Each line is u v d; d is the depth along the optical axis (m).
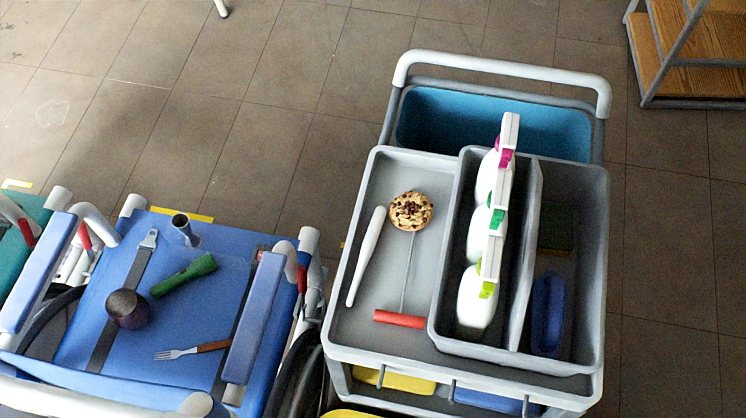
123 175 2.271
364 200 1.181
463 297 0.939
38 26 2.655
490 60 1.238
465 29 2.599
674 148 2.284
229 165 2.284
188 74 2.505
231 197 2.216
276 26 2.628
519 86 2.442
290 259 1.369
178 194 2.226
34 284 1.251
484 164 1.041
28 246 1.549
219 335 1.429
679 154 2.271
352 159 2.287
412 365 1.008
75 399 0.938
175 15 2.672
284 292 1.475
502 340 1.035
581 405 0.986
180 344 1.421
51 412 0.937
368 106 2.408
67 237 1.314
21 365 1.208
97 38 2.613
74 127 2.384
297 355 1.375
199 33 2.618
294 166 2.276
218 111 2.409
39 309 1.503
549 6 2.656
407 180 1.224
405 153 1.214
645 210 2.158
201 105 2.425
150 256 1.530
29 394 0.941
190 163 2.291
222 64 2.528
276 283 1.244
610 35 2.567
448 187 1.214
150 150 2.324
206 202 2.208
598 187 1.104
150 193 2.231
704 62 2.149
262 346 1.411
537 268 1.122
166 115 2.404
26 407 0.944
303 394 1.561
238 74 2.500
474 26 2.607
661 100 2.362
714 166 2.242
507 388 0.993
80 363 1.401
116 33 2.626
